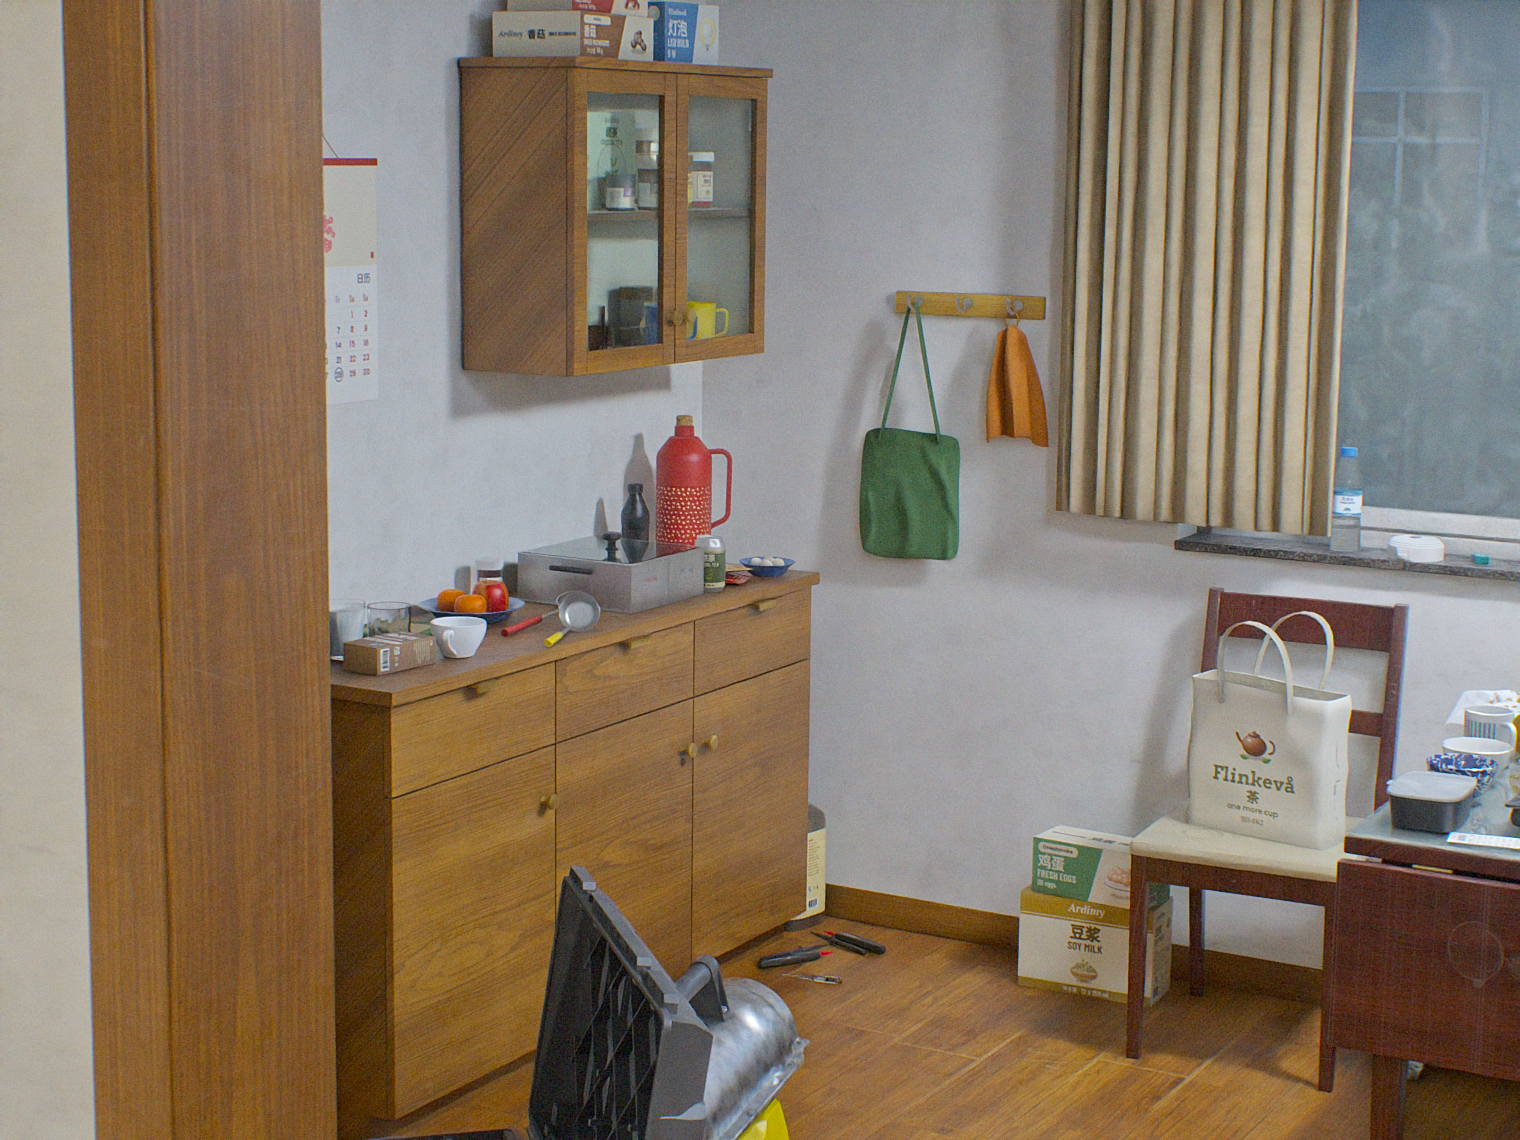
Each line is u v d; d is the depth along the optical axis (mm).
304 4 1682
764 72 5585
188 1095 1681
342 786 4529
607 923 3550
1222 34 5199
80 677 1675
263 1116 1749
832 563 5929
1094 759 5660
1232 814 5116
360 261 4911
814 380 5889
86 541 1646
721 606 5369
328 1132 1812
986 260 5634
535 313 5100
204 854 1673
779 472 5968
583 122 5023
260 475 1687
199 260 1619
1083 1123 4791
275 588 1710
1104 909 5461
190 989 1674
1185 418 5333
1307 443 5218
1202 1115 4838
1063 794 5710
